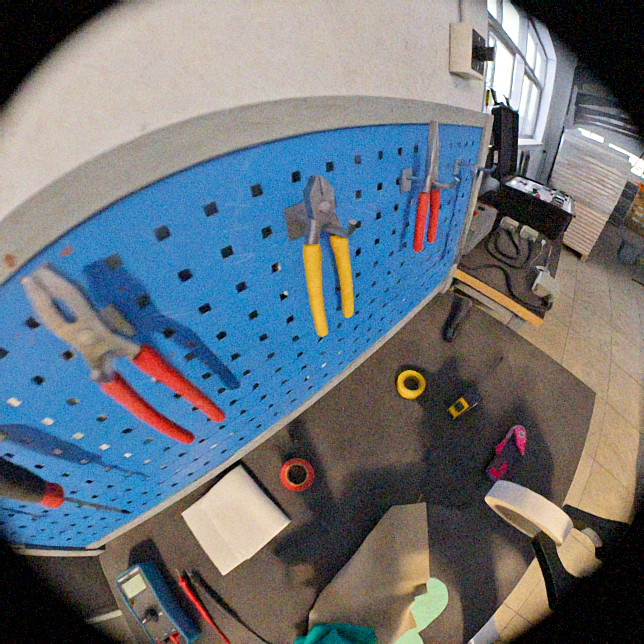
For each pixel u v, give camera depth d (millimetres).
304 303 276
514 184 895
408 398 472
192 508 356
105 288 126
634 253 1569
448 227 440
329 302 308
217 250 171
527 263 706
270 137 137
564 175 1560
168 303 166
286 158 160
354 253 284
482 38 163
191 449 291
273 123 132
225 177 141
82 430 157
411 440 414
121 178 96
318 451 425
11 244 66
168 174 113
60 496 114
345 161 195
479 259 760
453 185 217
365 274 327
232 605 230
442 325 587
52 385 121
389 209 279
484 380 467
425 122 215
